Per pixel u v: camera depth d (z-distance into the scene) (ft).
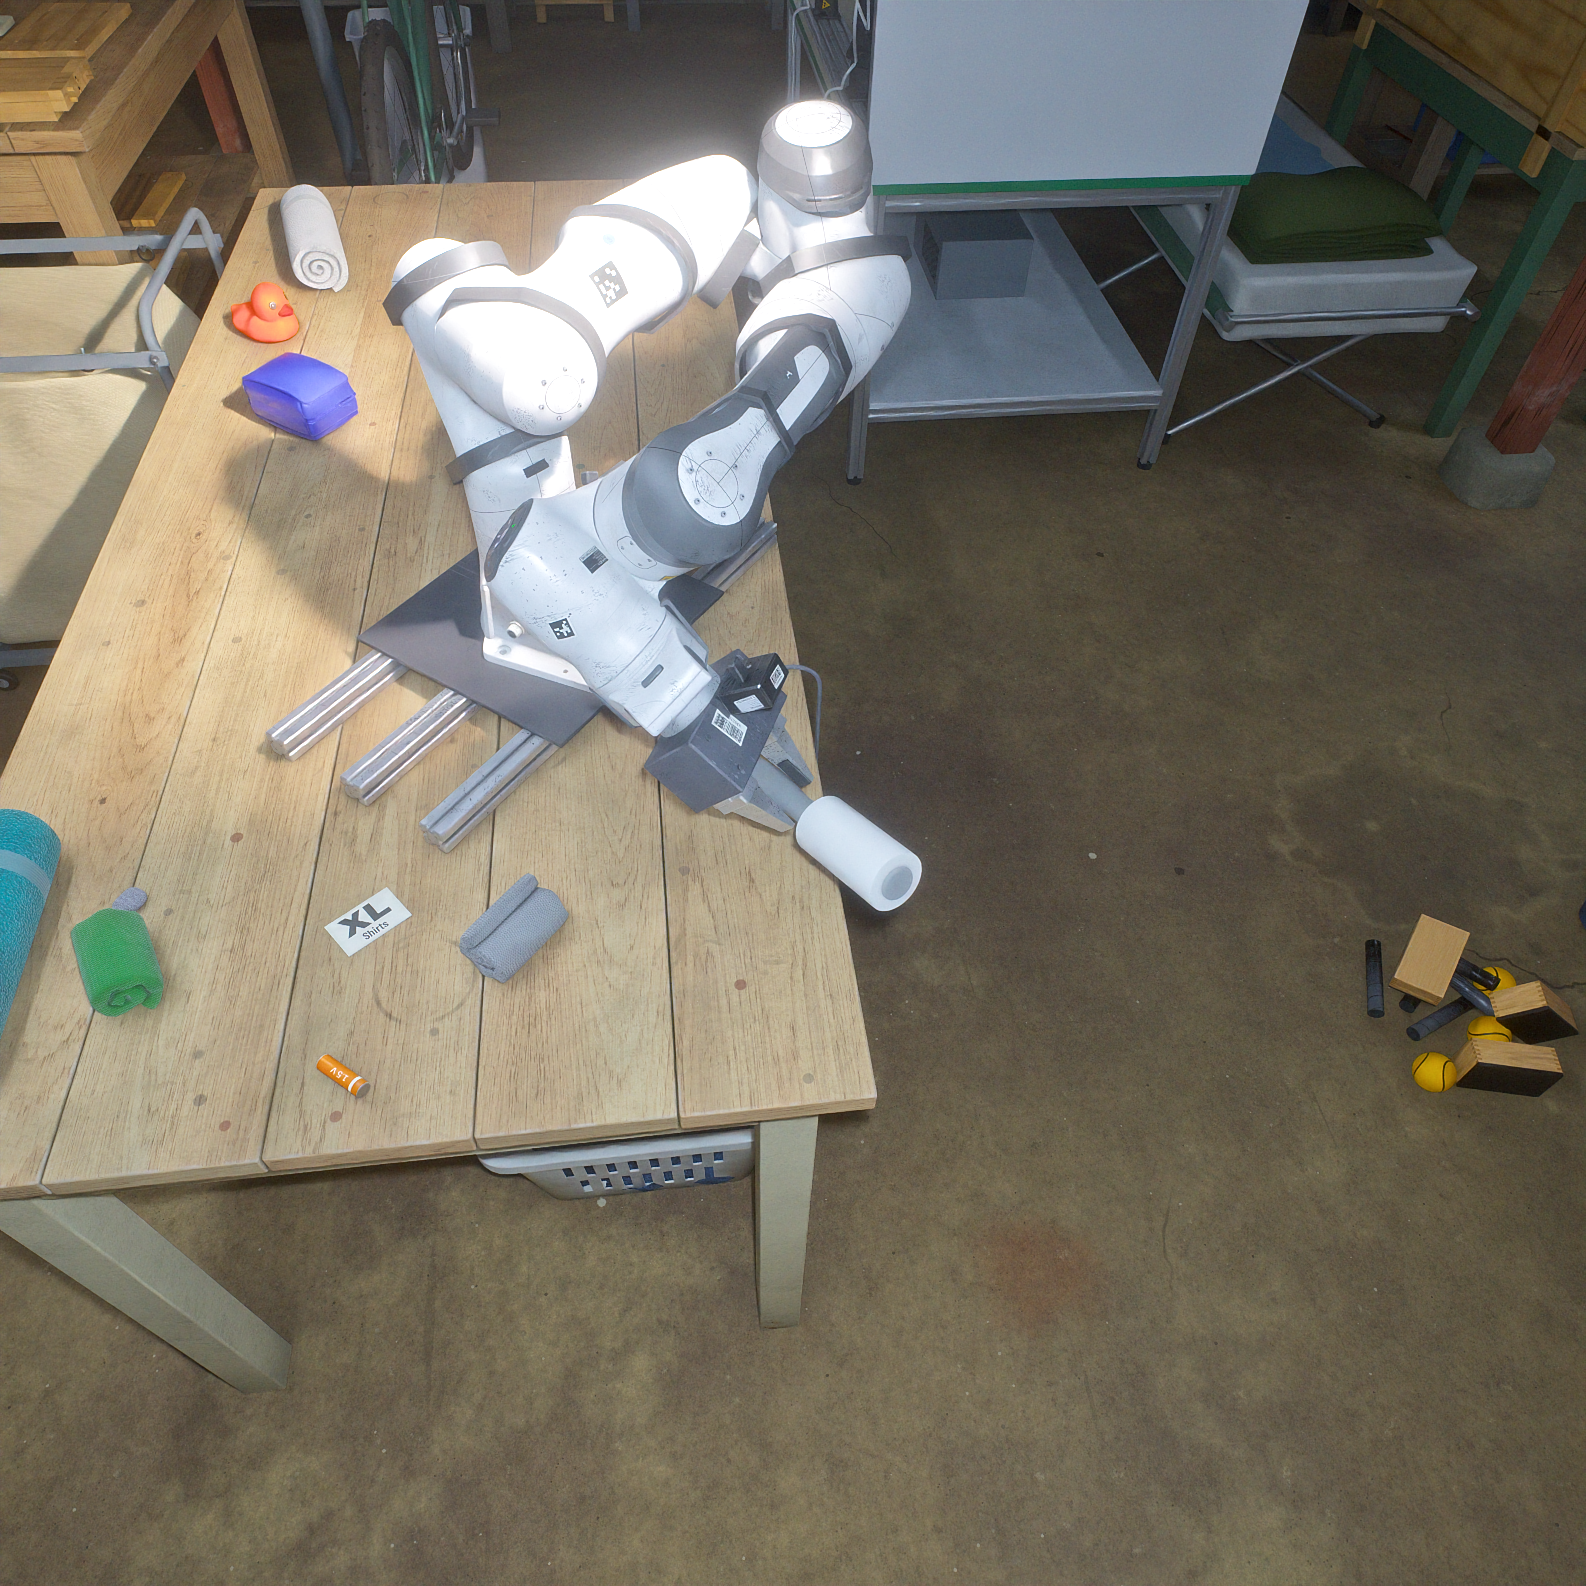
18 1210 3.301
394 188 6.876
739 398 2.756
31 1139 2.979
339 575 4.500
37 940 3.375
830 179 3.211
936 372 9.324
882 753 7.574
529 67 15.935
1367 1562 4.684
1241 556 9.045
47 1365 5.056
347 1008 3.250
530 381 3.090
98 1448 4.851
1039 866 6.988
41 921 3.419
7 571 7.097
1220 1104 5.990
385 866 3.579
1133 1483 4.850
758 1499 4.782
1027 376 9.314
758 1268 4.692
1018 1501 4.798
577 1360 5.117
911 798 7.323
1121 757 7.598
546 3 16.926
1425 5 9.754
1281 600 8.700
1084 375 9.344
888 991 6.391
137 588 4.422
